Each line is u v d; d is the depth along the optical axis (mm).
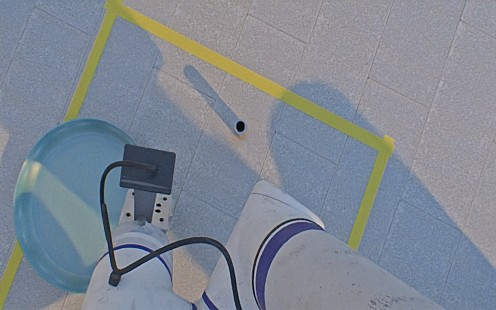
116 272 474
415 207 756
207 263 752
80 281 738
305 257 389
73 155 759
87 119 740
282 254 417
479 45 775
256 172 762
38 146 742
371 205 757
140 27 780
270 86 771
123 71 775
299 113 768
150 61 776
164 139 766
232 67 774
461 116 766
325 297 336
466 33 776
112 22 781
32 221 751
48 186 756
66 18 782
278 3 782
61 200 753
